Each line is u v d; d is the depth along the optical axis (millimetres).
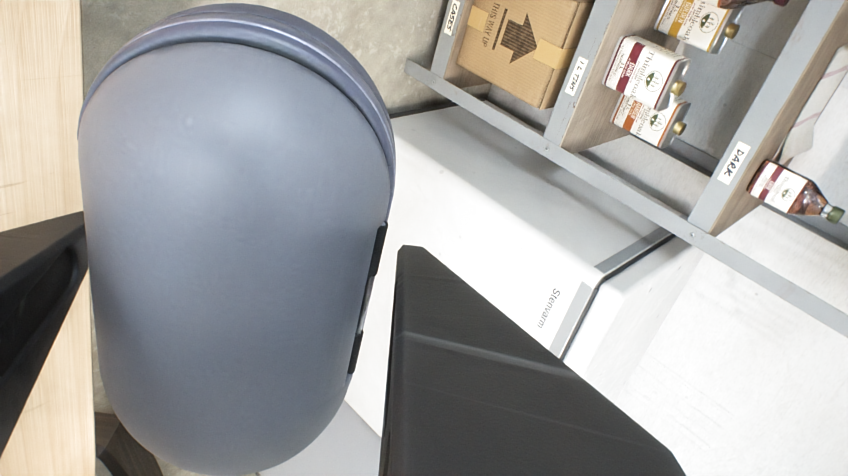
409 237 1721
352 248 79
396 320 82
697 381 1912
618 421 64
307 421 95
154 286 76
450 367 70
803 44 1137
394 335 79
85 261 98
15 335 82
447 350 74
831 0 1094
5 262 82
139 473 1554
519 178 1657
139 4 1176
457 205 1576
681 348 1921
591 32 1398
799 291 1239
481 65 1651
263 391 87
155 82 68
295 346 83
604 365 1565
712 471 1951
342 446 2223
